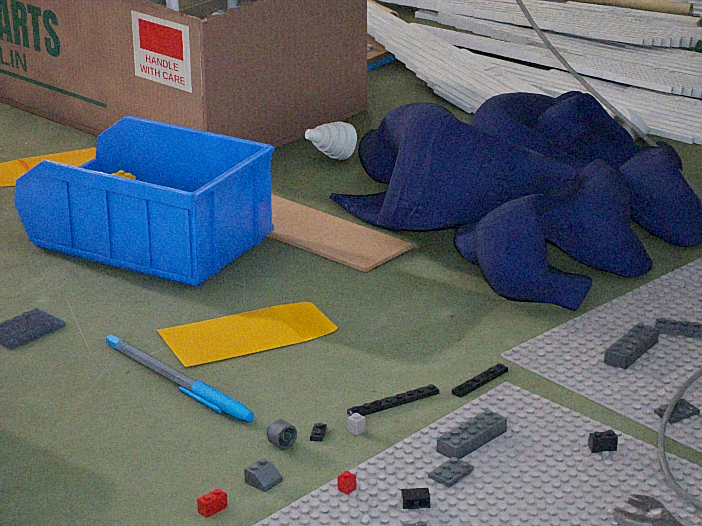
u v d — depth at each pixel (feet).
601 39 5.597
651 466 3.328
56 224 4.182
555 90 5.189
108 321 3.899
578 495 3.227
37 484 3.288
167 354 3.756
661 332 3.813
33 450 3.399
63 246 4.191
